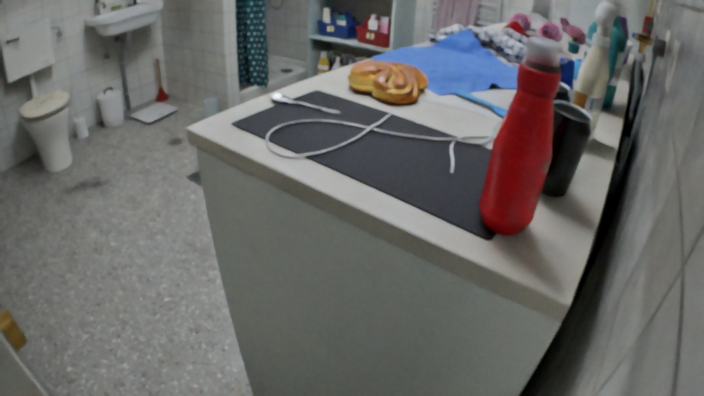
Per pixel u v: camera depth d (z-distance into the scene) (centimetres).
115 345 128.8
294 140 62.0
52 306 137.5
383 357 60.8
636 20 156.5
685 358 13.8
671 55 53.2
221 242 75.3
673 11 59.0
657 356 18.0
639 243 39.1
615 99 95.5
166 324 140.2
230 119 68.4
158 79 306.6
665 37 68.5
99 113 279.8
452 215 48.7
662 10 87.8
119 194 205.2
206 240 180.1
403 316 53.6
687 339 14.6
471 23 246.5
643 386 17.8
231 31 257.2
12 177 215.2
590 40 84.0
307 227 57.1
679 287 19.2
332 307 62.5
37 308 134.9
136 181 216.2
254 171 58.8
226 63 265.8
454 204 50.5
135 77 295.5
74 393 108.9
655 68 80.9
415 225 47.3
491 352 47.1
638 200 52.1
